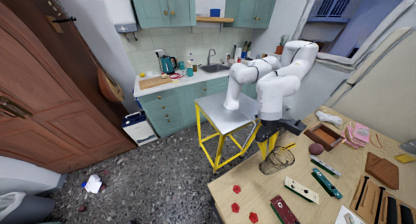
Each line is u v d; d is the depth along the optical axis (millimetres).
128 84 1332
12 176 664
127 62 1176
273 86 273
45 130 706
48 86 581
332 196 344
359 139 459
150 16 825
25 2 421
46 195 906
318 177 391
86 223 783
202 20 1092
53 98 632
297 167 440
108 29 915
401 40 442
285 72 393
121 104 1397
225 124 612
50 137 755
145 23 834
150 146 1460
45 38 482
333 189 341
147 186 1067
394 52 463
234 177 420
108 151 1178
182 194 1017
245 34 1696
